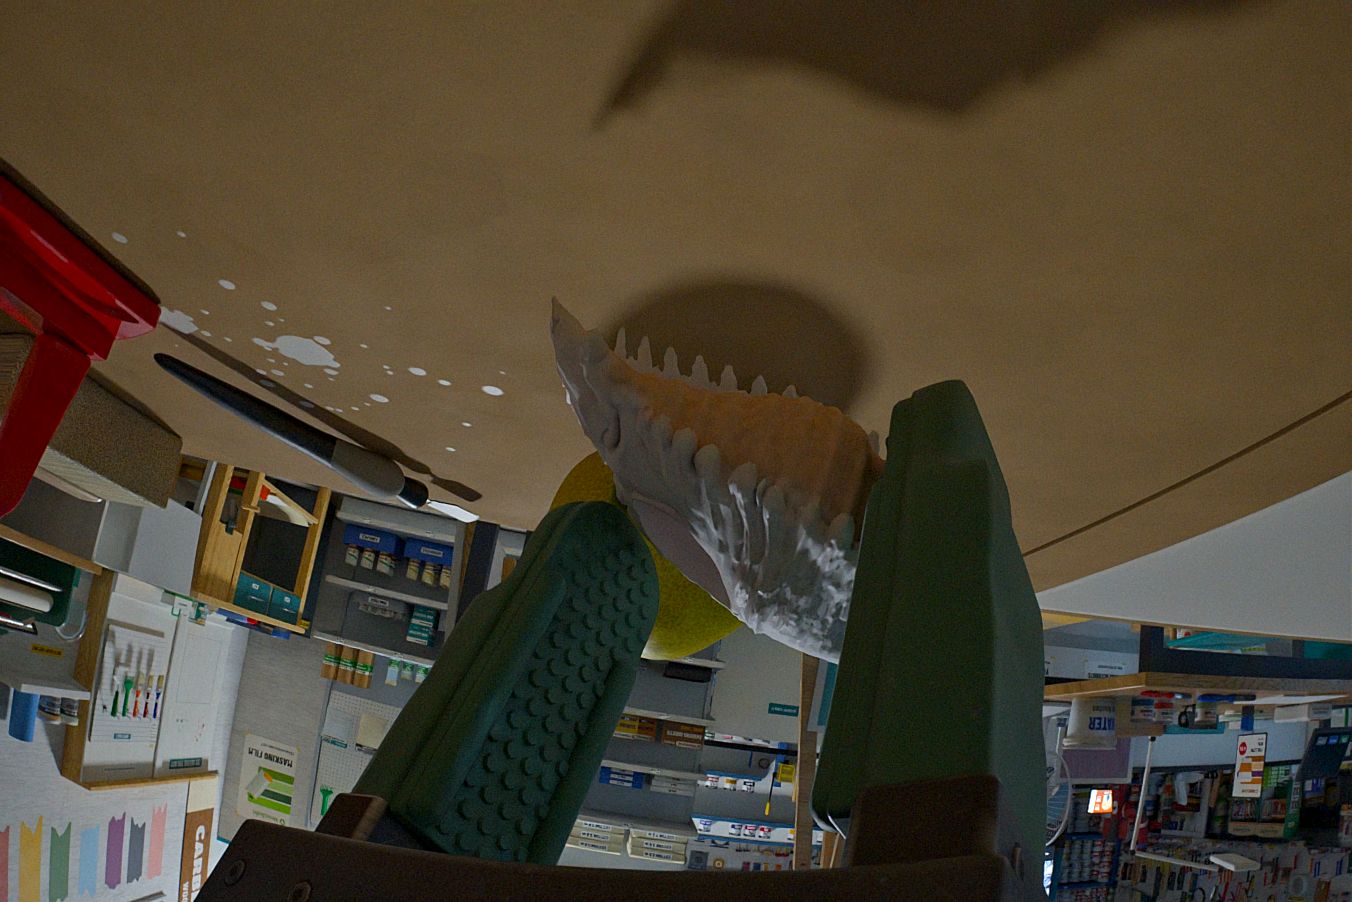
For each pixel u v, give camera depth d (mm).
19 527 2077
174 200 159
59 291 196
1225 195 106
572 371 132
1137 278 135
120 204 161
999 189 122
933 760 58
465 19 104
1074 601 413
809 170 129
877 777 59
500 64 114
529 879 56
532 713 114
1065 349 166
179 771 3384
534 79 116
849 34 98
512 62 113
